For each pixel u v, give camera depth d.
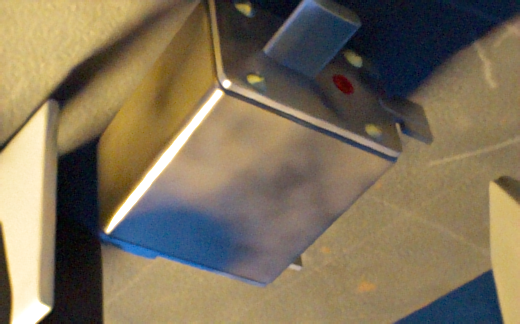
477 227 0.262
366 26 0.204
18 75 0.202
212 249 0.206
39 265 0.172
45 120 0.198
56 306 0.207
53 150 0.192
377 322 0.291
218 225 0.201
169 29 0.198
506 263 0.118
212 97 0.175
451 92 0.222
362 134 0.188
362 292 0.278
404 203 0.250
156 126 0.190
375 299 0.282
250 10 0.191
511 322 0.117
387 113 0.199
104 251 0.249
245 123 0.180
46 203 0.182
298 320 0.285
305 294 0.275
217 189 0.192
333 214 0.203
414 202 0.250
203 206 0.196
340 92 0.193
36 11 0.190
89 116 0.213
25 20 0.191
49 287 0.169
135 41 0.199
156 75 0.199
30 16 0.191
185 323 0.278
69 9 0.191
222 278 0.264
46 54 0.198
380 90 0.204
